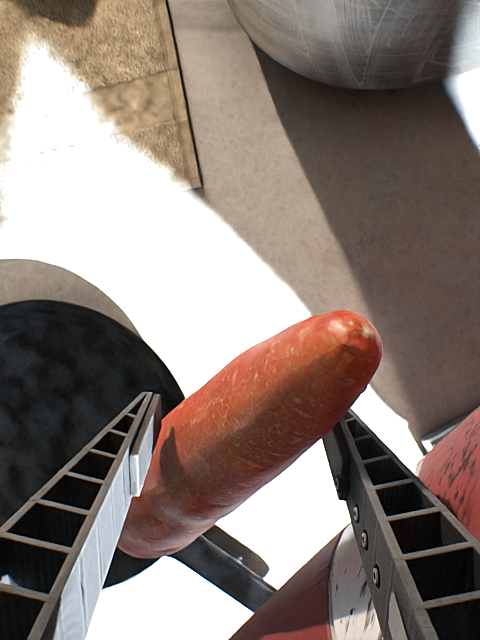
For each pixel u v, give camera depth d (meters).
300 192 0.413
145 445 0.121
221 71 0.411
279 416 0.108
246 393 0.113
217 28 0.407
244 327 0.431
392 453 0.112
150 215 0.431
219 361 0.437
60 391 0.452
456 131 0.394
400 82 0.355
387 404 0.424
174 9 0.410
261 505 0.447
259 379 0.110
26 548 0.081
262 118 0.411
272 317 0.428
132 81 0.416
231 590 0.424
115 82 0.418
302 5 0.262
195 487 0.137
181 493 0.142
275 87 0.407
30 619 0.071
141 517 0.163
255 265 0.424
